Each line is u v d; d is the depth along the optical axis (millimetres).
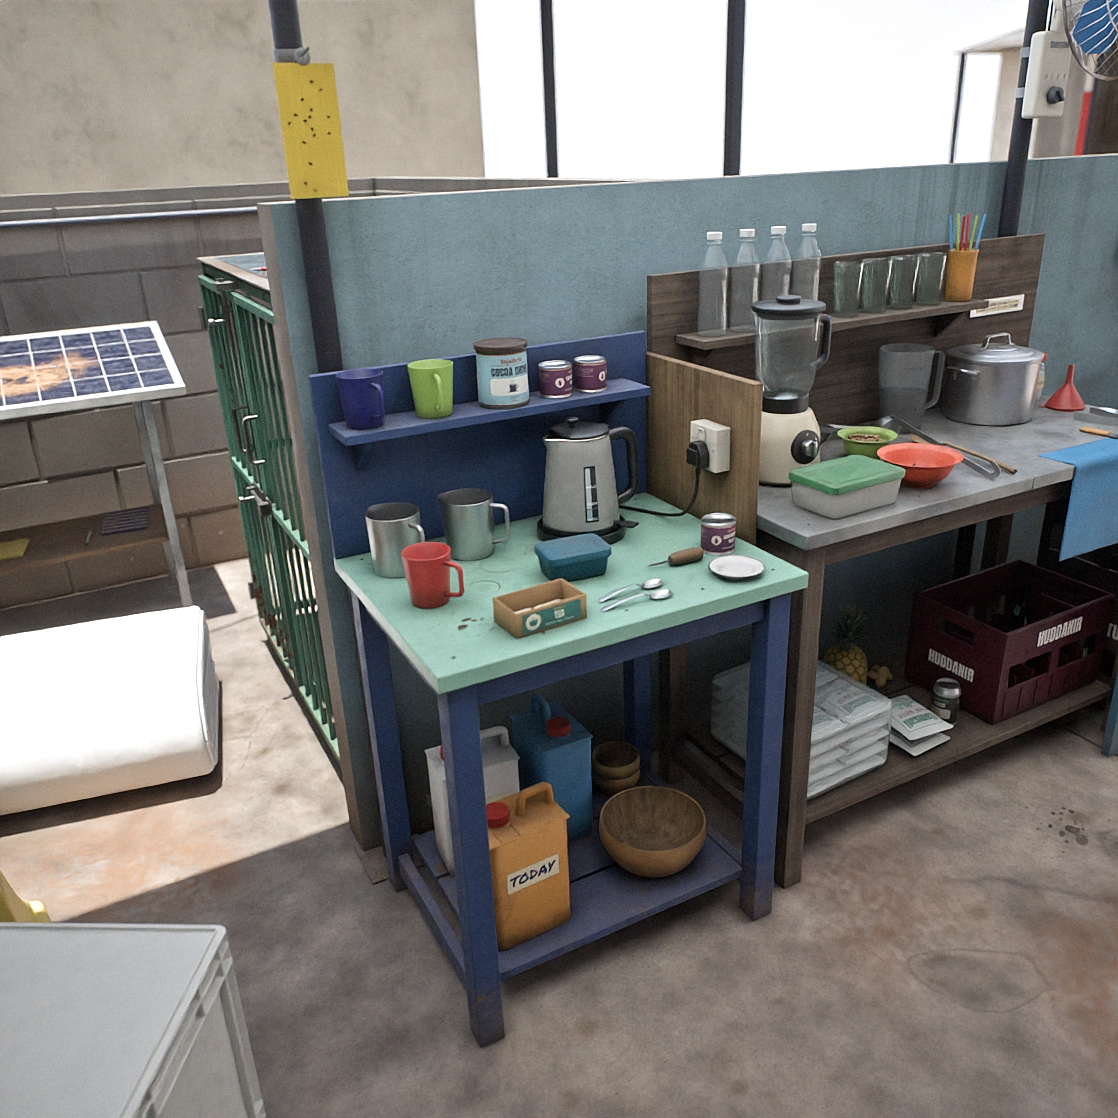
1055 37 2325
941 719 2361
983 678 2432
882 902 2088
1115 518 2228
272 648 3288
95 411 3591
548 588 1647
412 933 2056
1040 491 2119
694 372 1940
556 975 1937
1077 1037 1759
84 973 1435
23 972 1441
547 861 1820
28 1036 1334
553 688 2404
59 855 2334
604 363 1934
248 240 3646
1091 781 2449
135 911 2148
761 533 1950
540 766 2041
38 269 3359
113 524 3474
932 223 2488
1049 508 2753
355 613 1929
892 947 1971
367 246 1837
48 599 3735
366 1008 1879
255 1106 1643
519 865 1786
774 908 2084
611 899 1959
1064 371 2934
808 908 2080
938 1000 1846
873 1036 1777
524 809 1821
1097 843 2235
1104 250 2837
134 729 2422
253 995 1919
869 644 2924
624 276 2118
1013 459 2151
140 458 3719
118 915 2139
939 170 2440
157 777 2485
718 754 2377
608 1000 1875
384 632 1807
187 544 3912
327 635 2120
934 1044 1757
